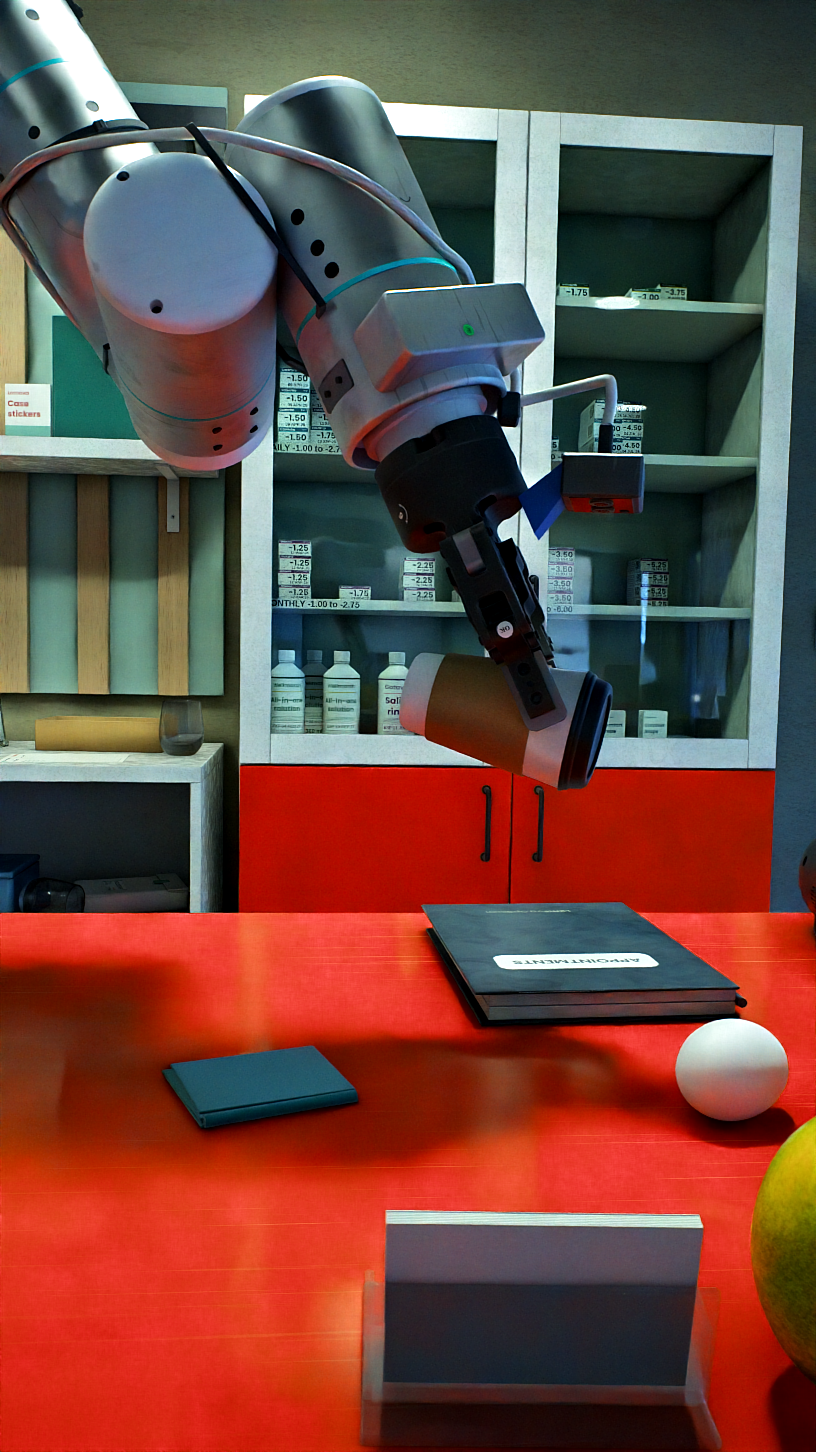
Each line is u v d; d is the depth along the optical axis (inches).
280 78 90.30
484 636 22.13
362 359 23.07
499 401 25.05
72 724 84.63
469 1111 20.58
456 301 22.91
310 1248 15.82
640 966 27.39
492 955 28.12
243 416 28.08
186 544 90.76
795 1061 23.39
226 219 23.22
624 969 27.11
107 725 84.56
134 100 88.75
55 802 92.68
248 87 90.17
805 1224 12.00
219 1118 19.65
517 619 21.99
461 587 22.13
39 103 27.21
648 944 29.45
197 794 76.17
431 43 91.00
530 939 29.73
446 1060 23.08
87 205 27.07
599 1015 25.69
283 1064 22.04
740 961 30.83
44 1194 17.22
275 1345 13.63
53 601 91.21
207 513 91.62
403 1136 19.48
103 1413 12.38
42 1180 17.66
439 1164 18.46
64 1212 16.69
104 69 28.57
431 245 23.73
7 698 92.36
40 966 29.15
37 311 89.40
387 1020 25.47
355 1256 15.64
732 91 93.15
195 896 76.68
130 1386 12.83
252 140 23.34
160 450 29.83
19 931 32.57
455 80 91.36
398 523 24.40
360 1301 14.57
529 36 91.55
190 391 25.81
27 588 90.31
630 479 23.20
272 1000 26.73
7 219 29.08
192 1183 17.65
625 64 92.31
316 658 85.68
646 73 92.50
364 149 23.79
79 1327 13.91
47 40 27.58
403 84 91.07
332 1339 13.77
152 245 22.93
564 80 92.03
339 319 23.54
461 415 23.89
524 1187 17.72
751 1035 20.07
